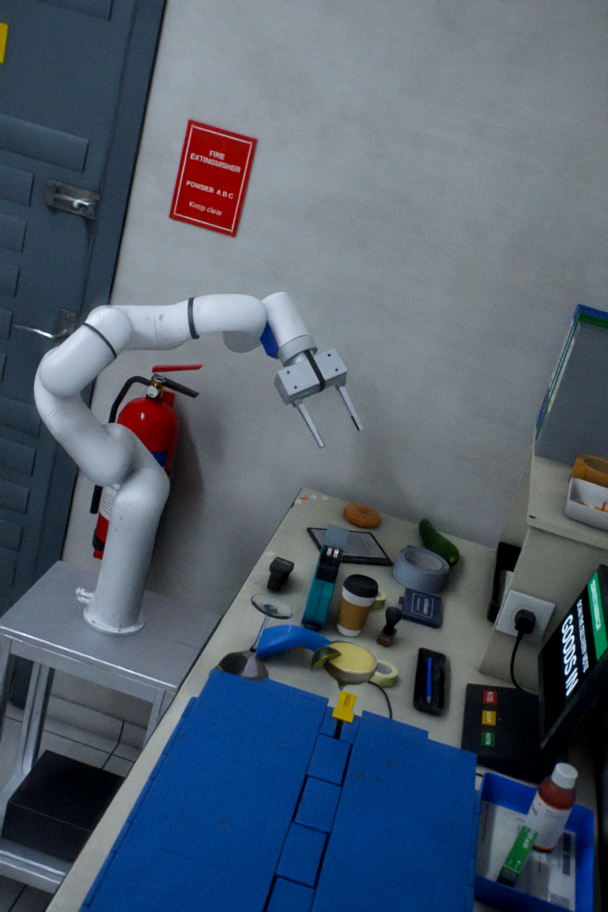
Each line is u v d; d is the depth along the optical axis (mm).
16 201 2711
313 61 2356
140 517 2144
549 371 2473
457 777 1339
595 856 1675
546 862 1628
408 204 2414
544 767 1790
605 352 2149
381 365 2547
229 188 2479
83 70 2574
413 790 1294
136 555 2189
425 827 1241
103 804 2451
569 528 1936
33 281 2774
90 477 2143
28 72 2602
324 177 2432
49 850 2409
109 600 2227
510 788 1721
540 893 1564
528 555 1977
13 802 2388
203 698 1354
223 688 1383
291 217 2476
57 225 2713
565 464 2236
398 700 1922
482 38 2274
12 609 2235
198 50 2396
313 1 2316
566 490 2102
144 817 1144
